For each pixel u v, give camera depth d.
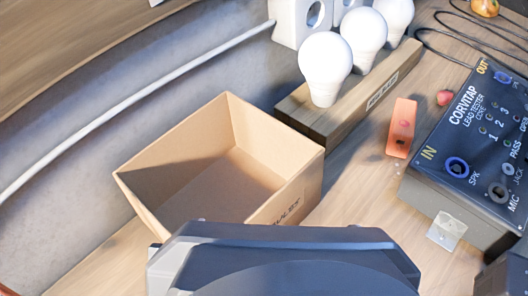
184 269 0.112
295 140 0.381
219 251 0.130
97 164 0.355
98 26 0.264
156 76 0.361
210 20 0.377
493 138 0.390
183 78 0.392
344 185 0.444
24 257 0.324
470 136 0.395
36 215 0.318
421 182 0.375
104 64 0.306
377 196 0.429
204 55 0.389
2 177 0.269
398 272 0.114
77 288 0.367
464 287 0.335
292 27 0.427
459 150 0.383
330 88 0.439
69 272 0.381
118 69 0.321
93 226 0.391
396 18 0.496
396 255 0.137
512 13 0.752
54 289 0.365
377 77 0.512
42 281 0.359
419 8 0.754
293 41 0.442
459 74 0.580
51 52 0.242
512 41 0.647
